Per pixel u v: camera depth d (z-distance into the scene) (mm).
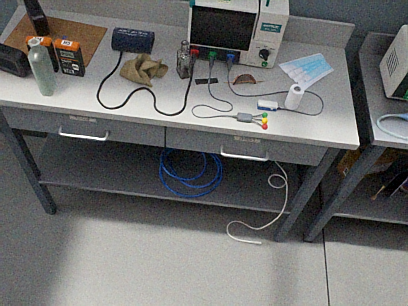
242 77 1343
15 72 1237
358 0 1345
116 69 1310
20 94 1213
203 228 1955
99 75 1288
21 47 1323
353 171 1452
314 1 1362
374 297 1838
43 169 1693
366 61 1449
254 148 1311
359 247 1974
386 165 1758
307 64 1399
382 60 1398
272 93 1308
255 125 1229
